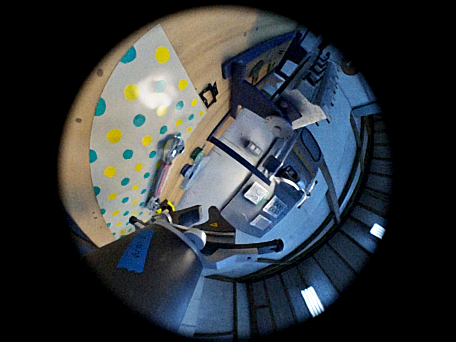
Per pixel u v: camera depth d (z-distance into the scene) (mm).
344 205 834
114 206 71
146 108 64
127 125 54
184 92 97
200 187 679
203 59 59
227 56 74
